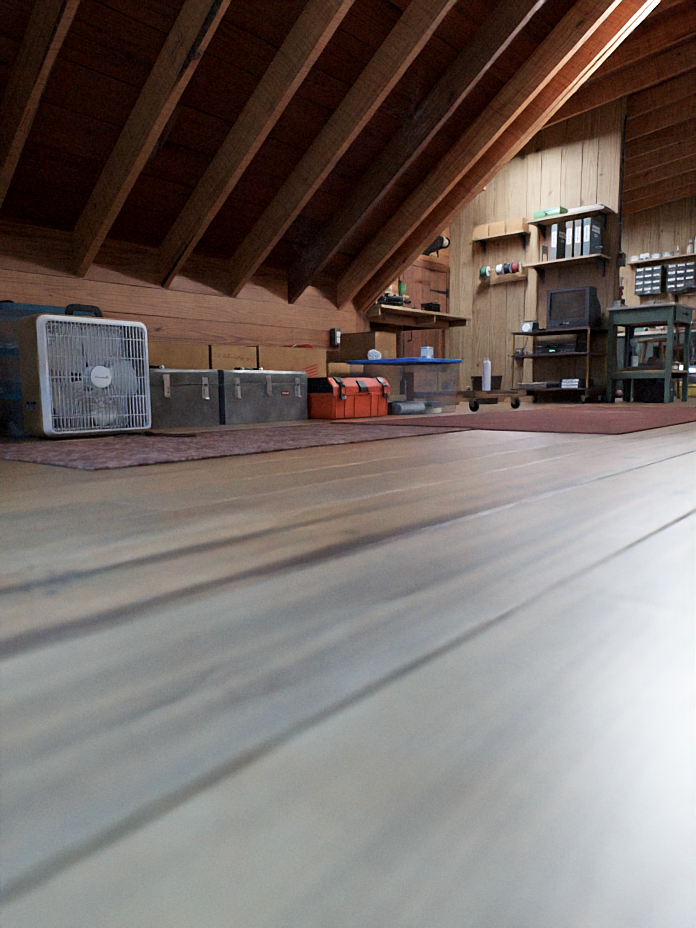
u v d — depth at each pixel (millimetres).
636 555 578
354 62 3034
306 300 4330
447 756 267
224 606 454
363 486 1005
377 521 737
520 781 250
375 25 2917
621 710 303
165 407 2623
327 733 285
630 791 243
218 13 2370
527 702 311
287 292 4198
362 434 2062
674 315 5225
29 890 199
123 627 417
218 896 195
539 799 239
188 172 3141
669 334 5223
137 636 401
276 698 318
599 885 198
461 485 1000
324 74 3014
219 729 290
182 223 3334
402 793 243
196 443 1791
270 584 504
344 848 215
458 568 542
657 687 326
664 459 1320
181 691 327
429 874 203
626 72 5176
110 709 310
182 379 2673
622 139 5554
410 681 335
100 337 2133
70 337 2093
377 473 1156
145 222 3290
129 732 289
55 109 2579
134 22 2433
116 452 1554
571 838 218
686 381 5625
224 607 452
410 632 401
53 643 397
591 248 5535
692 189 7853
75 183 2910
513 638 390
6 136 2461
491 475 1109
